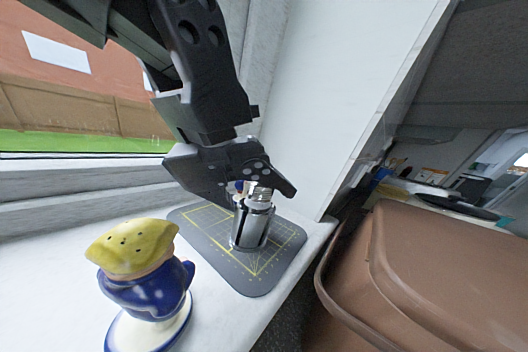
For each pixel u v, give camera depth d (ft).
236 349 0.286
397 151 5.588
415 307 0.278
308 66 0.669
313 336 0.517
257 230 0.474
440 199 0.993
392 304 0.311
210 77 0.177
